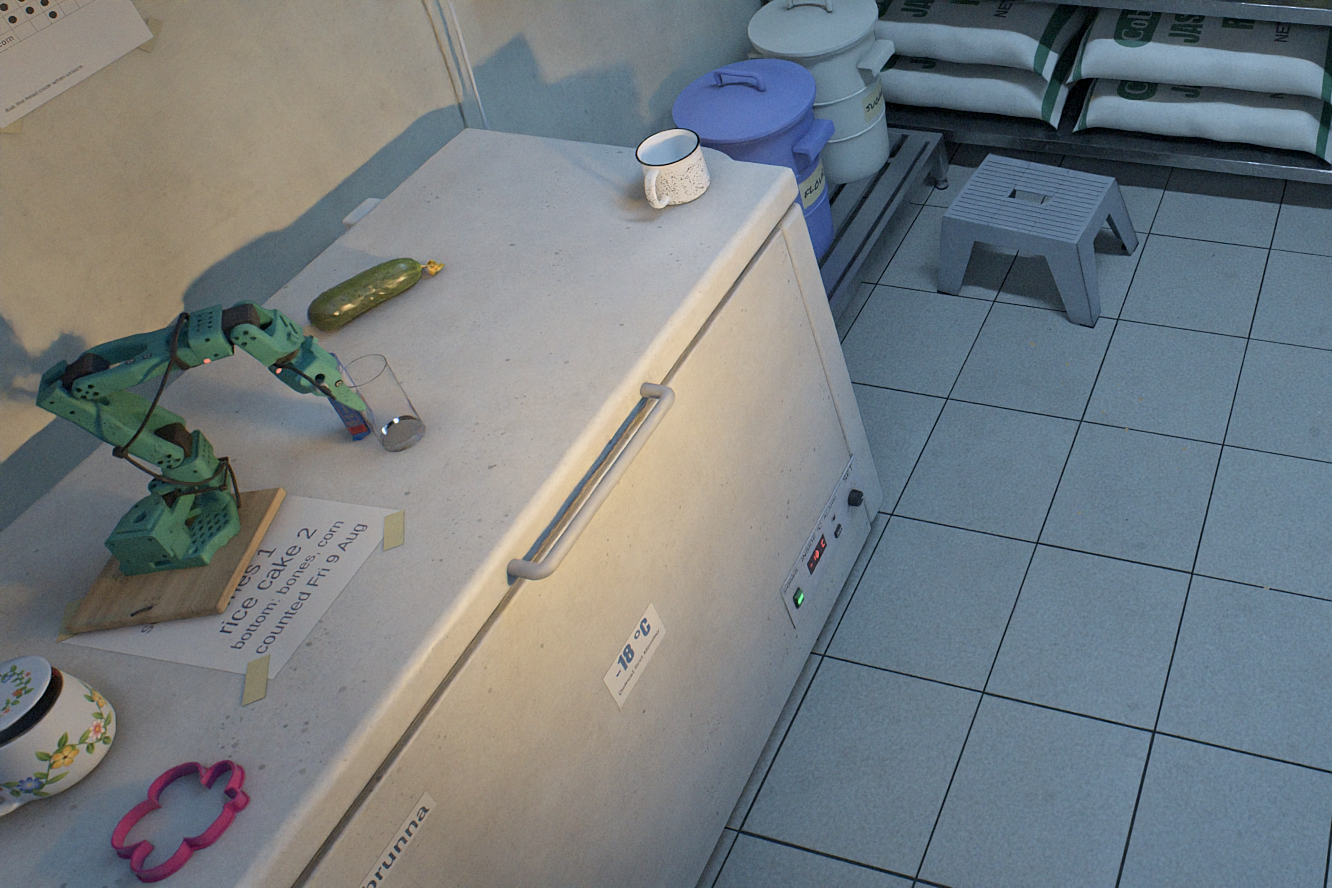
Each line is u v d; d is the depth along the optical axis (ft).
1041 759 6.386
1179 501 7.634
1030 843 6.053
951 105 10.170
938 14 9.825
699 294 5.315
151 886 3.433
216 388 5.006
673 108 8.248
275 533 4.393
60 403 3.876
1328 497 7.586
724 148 8.041
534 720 4.557
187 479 4.208
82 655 4.043
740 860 6.076
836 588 7.016
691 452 5.397
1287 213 9.799
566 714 4.738
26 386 4.929
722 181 5.926
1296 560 7.242
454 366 5.021
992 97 9.998
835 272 8.787
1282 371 8.447
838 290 8.629
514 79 7.386
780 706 6.491
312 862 3.681
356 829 3.791
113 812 3.611
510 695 4.414
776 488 6.192
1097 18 9.746
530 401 4.836
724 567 5.777
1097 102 9.781
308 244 6.122
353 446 4.705
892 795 6.285
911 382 8.587
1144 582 7.190
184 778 3.681
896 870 5.991
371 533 4.366
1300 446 7.918
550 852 4.733
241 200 5.748
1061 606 7.097
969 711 6.621
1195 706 6.562
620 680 5.057
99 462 4.722
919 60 10.247
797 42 8.815
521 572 4.290
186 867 3.469
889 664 6.874
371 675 3.917
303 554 4.311
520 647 4.439
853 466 7.037
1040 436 8.123
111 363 4.025
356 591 4.176
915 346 8.868
